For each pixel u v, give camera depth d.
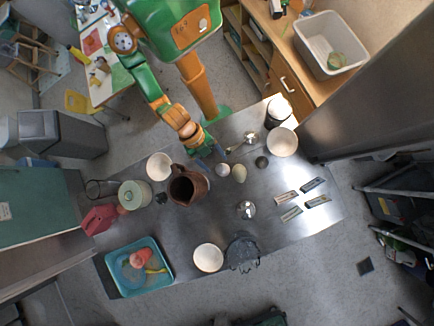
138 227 0.683
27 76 1.925
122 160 1.747
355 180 1.382
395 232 1.126
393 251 1.178
